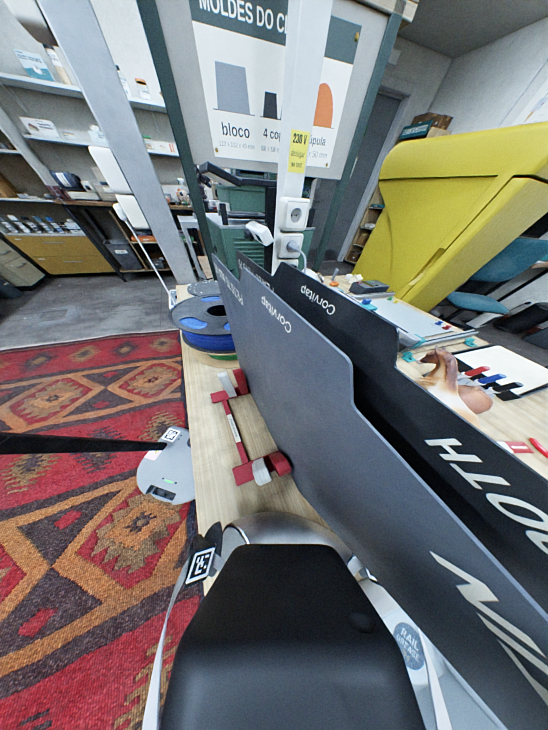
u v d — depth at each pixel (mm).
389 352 51
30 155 1476
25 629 492
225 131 446
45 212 1871
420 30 1495
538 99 1445
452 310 2181
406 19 382
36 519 653
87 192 1661
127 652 478
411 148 762
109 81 314
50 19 263
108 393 1055
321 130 491
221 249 761
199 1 314
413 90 1851
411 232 916
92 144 1507
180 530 651
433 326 525
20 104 1357
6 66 1235
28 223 1758
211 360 388
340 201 659
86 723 413
